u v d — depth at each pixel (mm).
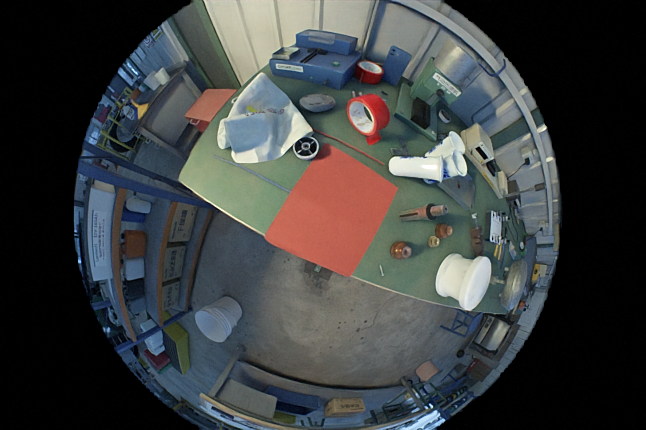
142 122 400
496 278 256
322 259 311
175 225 786
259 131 290
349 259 313
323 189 327
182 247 928
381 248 318
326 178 330
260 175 325
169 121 690
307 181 328
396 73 320
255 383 780
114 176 170
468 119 368
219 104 683
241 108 277
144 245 550
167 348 646
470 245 323
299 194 321
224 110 350
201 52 408
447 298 304
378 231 321
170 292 793
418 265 315
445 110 380
